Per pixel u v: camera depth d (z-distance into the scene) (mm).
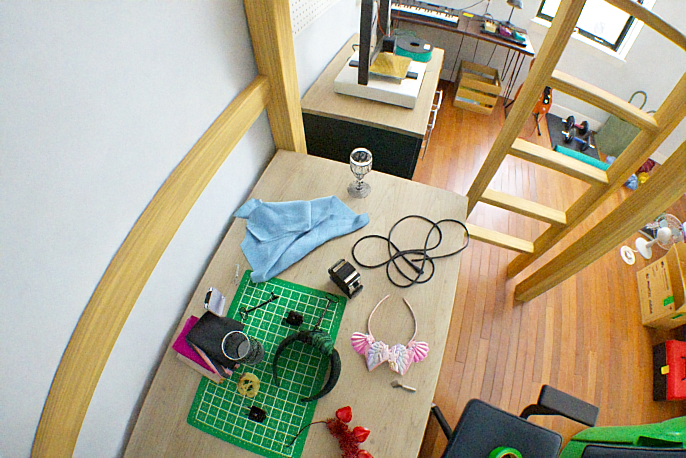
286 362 684
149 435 560
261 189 952
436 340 723
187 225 719
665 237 1468
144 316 620
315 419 620
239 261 821
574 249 1084
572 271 1136
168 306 710
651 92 1792
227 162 819
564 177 2036
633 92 1897
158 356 696
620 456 510
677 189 595
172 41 470
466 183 1949
